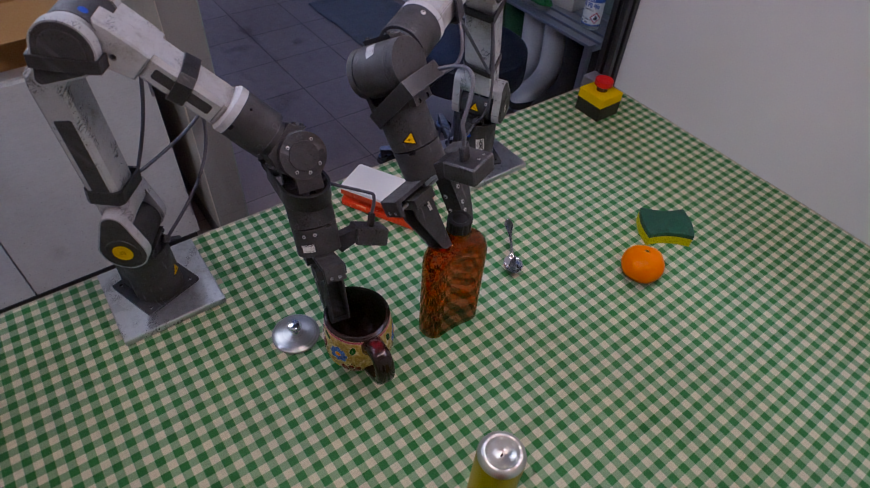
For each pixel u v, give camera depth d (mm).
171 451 698
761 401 795
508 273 933
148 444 702
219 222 1826
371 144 2391
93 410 728
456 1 682
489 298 895
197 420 728
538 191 1080
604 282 932
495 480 576
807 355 854
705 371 824
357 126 2474
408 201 656
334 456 707
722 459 732
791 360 846
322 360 800
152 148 1600
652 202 1078
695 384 808
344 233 737
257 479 681
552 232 1005
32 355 776
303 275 904
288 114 2507
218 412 737
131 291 842
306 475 688
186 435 713
